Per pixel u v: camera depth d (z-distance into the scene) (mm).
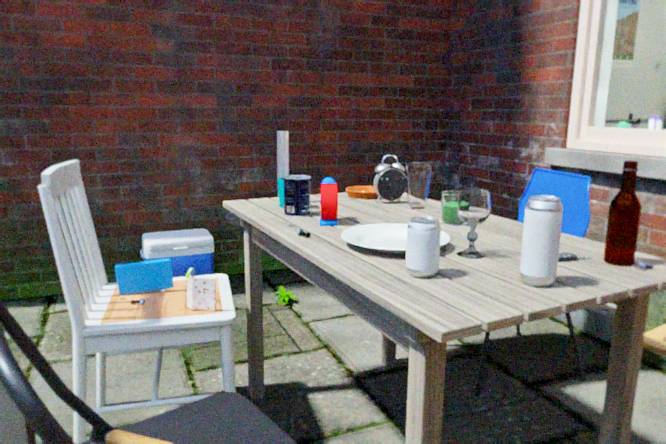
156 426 986
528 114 2996
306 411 1836
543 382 2052
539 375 2098
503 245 1285
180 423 996
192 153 3107
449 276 1042
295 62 3242
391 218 1592
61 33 2730
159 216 3103
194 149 3107
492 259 1163
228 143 3178
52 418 547
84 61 2796
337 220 1496
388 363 2165
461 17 3491
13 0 2622
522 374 2105
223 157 3183
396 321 1002
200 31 2992
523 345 2365
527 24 2953
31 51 2694
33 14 2666
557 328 2553
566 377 2092
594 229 2638
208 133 3120
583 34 2636
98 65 2825
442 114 3728
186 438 951
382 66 3475
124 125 2933
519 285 995
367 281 1008
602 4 2572
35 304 2811
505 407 1871
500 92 3197
